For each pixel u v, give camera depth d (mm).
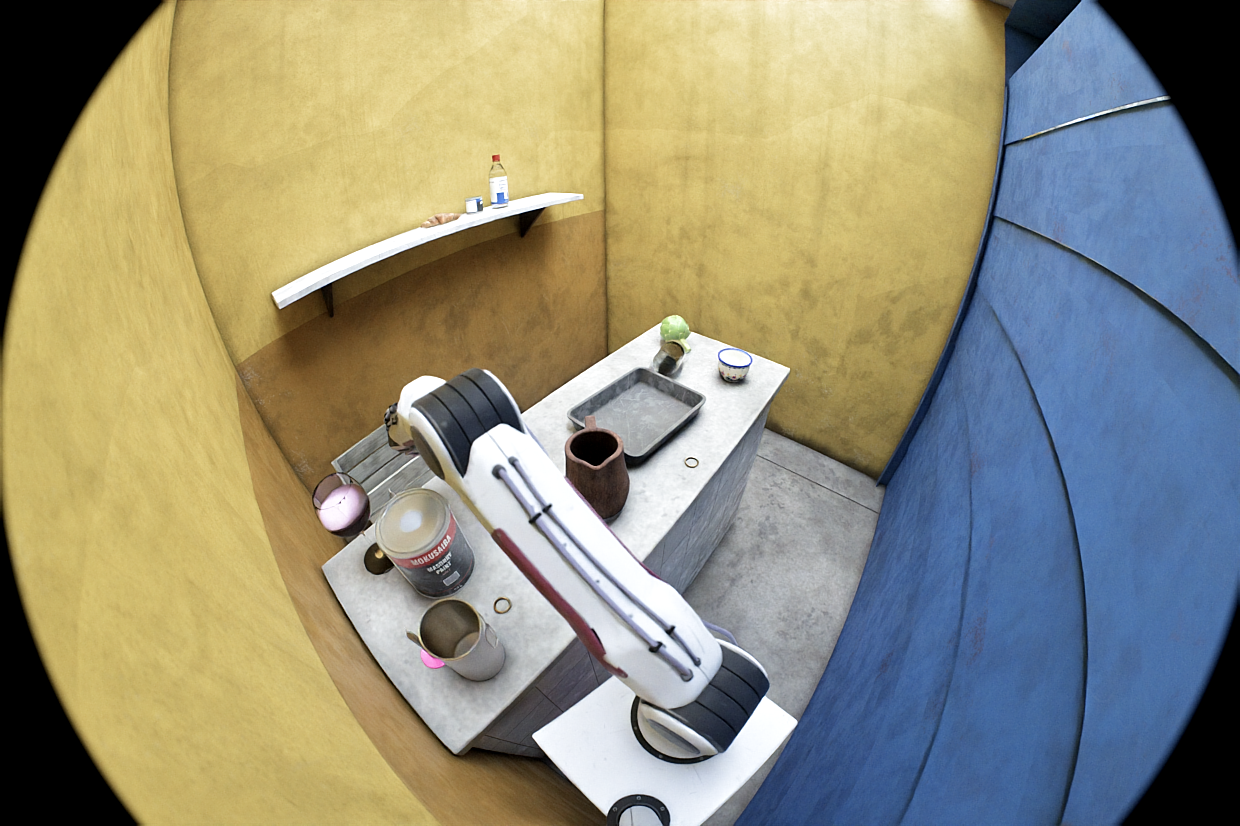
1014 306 685
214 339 675
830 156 1266
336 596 614
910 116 934
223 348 778
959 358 1200
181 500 203
